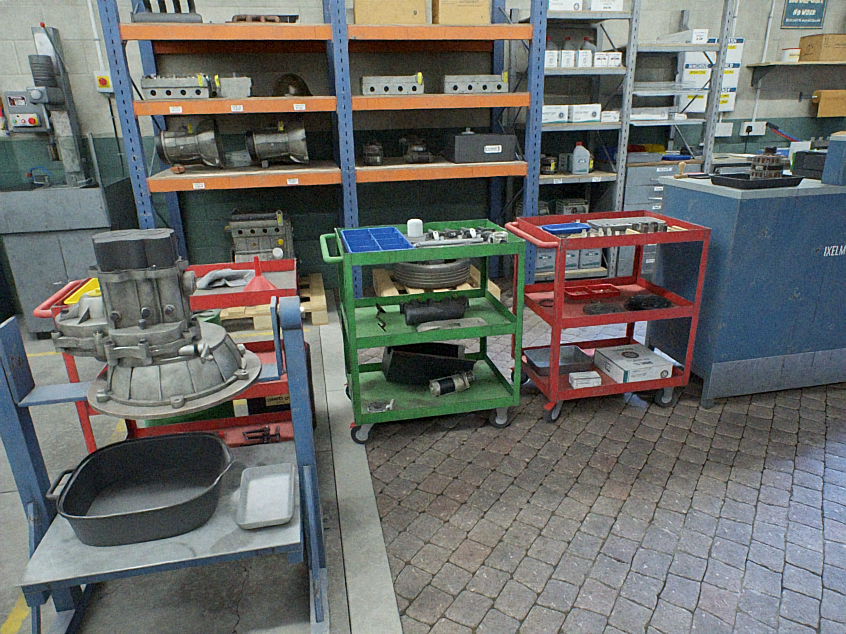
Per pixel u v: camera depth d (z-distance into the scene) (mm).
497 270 4757
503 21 4121
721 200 2442
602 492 2127
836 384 2888
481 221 2690
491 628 1583
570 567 1785
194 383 1338
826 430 2496
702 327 2635
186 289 1373
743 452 2348
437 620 1617
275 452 1801
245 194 4246
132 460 1690
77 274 3579
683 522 1969
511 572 1776
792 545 1853
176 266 1323
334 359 3310
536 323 3788
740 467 2257
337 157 4204
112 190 3603
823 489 2119
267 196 4283
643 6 4369
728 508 2028
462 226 2679
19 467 1436
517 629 1581
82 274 3585
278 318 1458
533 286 2857
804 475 2196
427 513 2044
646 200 4326
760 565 1782
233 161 3848
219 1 3809
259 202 4285
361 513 2044
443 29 3366
